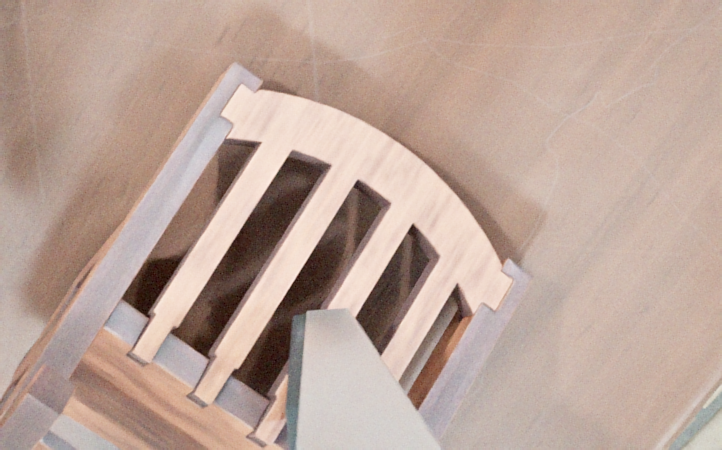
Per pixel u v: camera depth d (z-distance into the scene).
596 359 0.247
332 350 0.204
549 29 0.228
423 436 0.175
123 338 0.216
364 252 0.226
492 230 0.240
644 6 0.225
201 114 0.222
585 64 0.229
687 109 0.231
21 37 0.233
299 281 0.246
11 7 0.232
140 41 0.233
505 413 0.252
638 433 0.252
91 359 0.226
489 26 0.228
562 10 0.226
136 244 0.216
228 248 0.244
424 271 0.233
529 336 0.246
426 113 0.234
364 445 0.174
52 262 0.247
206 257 0.219
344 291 0.225
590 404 0.250
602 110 0.232
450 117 0.234
